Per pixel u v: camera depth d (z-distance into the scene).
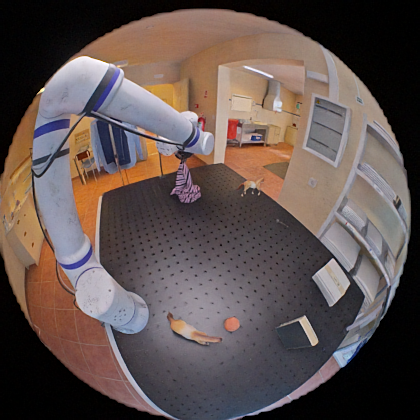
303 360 0.299
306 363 0.277
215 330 0.480
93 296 0.300
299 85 2.863
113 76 0.147
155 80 2.571
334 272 0.584
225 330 0.479
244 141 4.554
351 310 0.403
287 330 0.384
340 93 0.523
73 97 0.115
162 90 3.822
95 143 1.174
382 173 0.484
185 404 0.178
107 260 0.691
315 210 1.339
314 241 0.815
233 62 1.365
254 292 0.604
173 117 0.357
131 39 0.655
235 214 0.995
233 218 0.966
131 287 0.599
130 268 0.674
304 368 0.256
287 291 0.592
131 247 0.770
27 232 1.005
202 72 2.025
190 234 0.859
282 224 0.922
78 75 0.082
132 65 1.956
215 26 0.619
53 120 0.149
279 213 1.015
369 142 0.516
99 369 0.491
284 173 3.222
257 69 2.536
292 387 0.174
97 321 0.931
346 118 0.584
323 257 0.717
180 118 0.386
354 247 0.804
